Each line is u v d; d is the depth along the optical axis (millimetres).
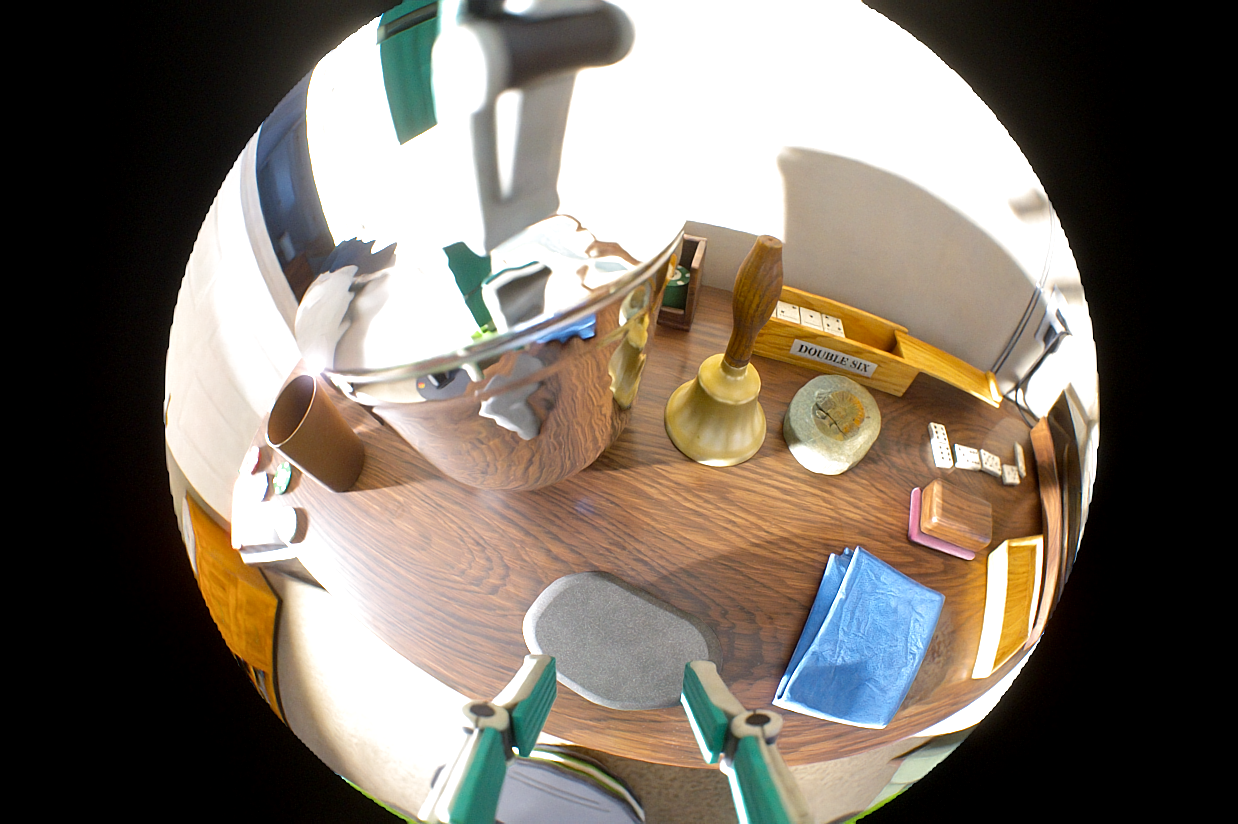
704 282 411
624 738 150
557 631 178
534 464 173
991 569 172
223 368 567
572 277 99
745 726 73
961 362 281
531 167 56
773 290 168
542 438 154
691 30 166
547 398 131
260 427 274
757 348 322
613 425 197
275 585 734
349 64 132
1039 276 152
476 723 67
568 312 99
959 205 190
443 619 192
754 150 262
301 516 219
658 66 211
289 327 960
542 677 111
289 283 1332
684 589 212
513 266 96
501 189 59
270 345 841
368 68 168
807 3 81
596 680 161
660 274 125
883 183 229
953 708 95
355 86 192
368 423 282
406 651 172
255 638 385
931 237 243
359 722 504
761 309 178
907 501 237
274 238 3052
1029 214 105
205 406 461
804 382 310
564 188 116
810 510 240
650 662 168
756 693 166
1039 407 276
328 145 288
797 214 302
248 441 761
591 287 100
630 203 119
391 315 89
